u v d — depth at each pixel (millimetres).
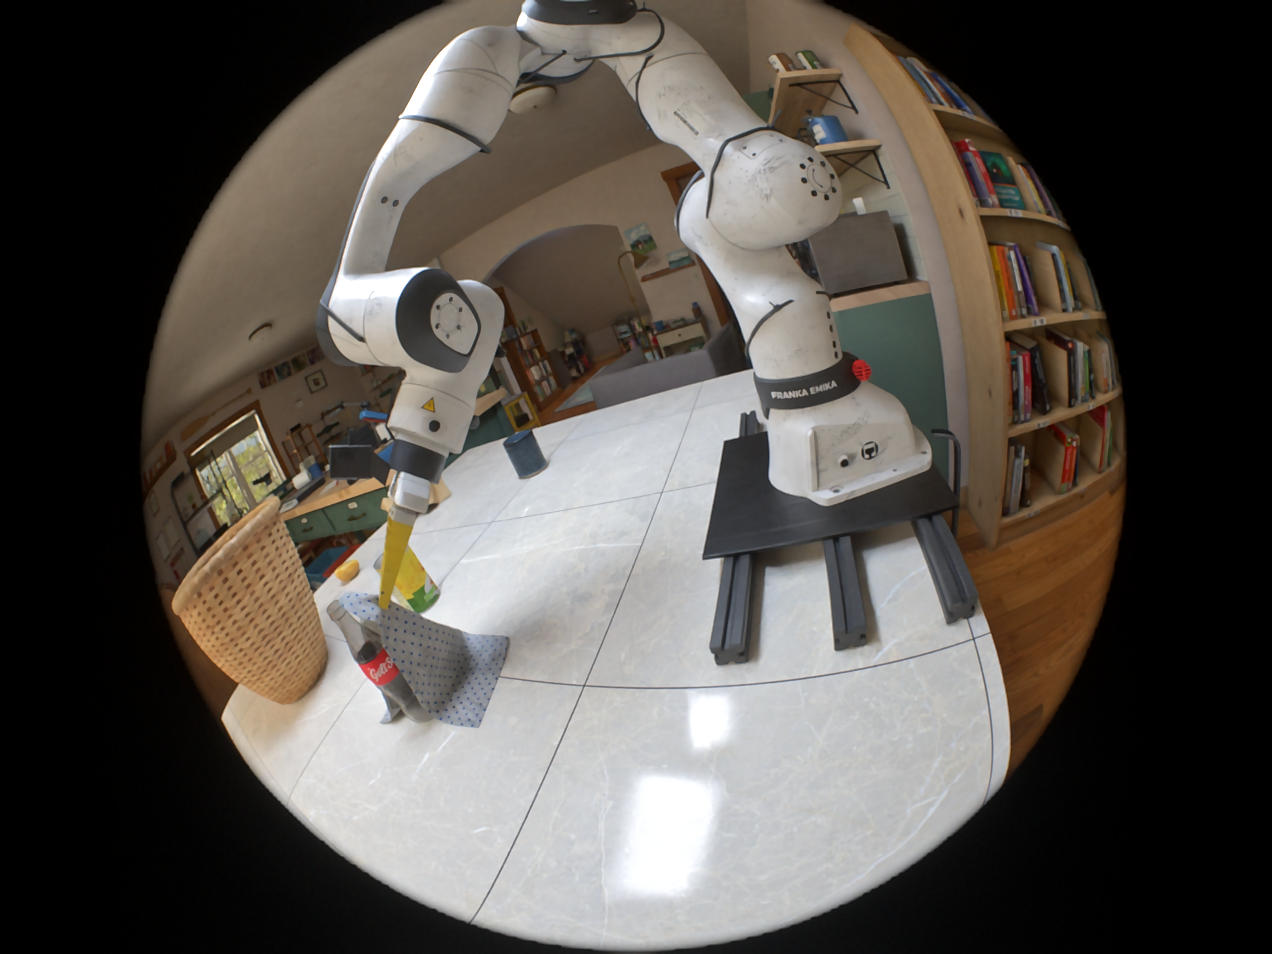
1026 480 937
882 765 194
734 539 458
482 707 385
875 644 296
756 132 295
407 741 351
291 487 3966
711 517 514
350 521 1501
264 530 443
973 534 1174
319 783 271
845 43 620
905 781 170
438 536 876
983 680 201
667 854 192
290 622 445
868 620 323
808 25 634
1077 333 775
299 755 316
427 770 308
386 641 360
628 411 1191
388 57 670
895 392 1228
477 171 2451
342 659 534
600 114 2217
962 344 1065
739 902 131
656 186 3508
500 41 233
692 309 3937
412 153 281
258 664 364
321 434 4361
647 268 3936
